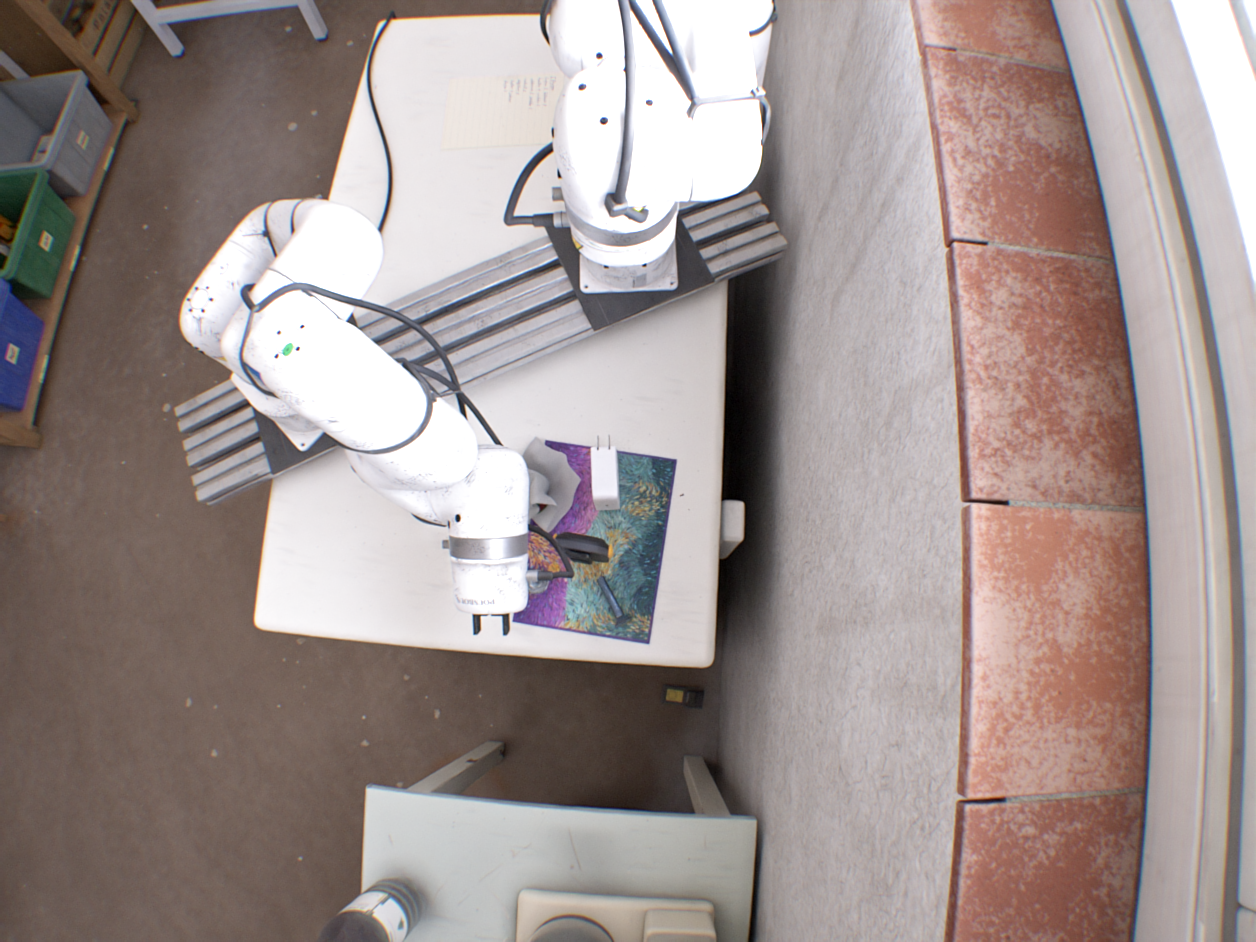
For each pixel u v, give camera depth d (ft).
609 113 1.252
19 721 5.609
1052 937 1.013
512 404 3.271
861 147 2.205
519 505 2.309
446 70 3.697
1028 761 1.082
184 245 6.636
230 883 5.335
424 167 3.555
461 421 2.064
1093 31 1.268
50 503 6.070
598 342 3.330
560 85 3.655
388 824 3.227
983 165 1.321
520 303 3.233
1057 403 1.214
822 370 2.722
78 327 6.470
